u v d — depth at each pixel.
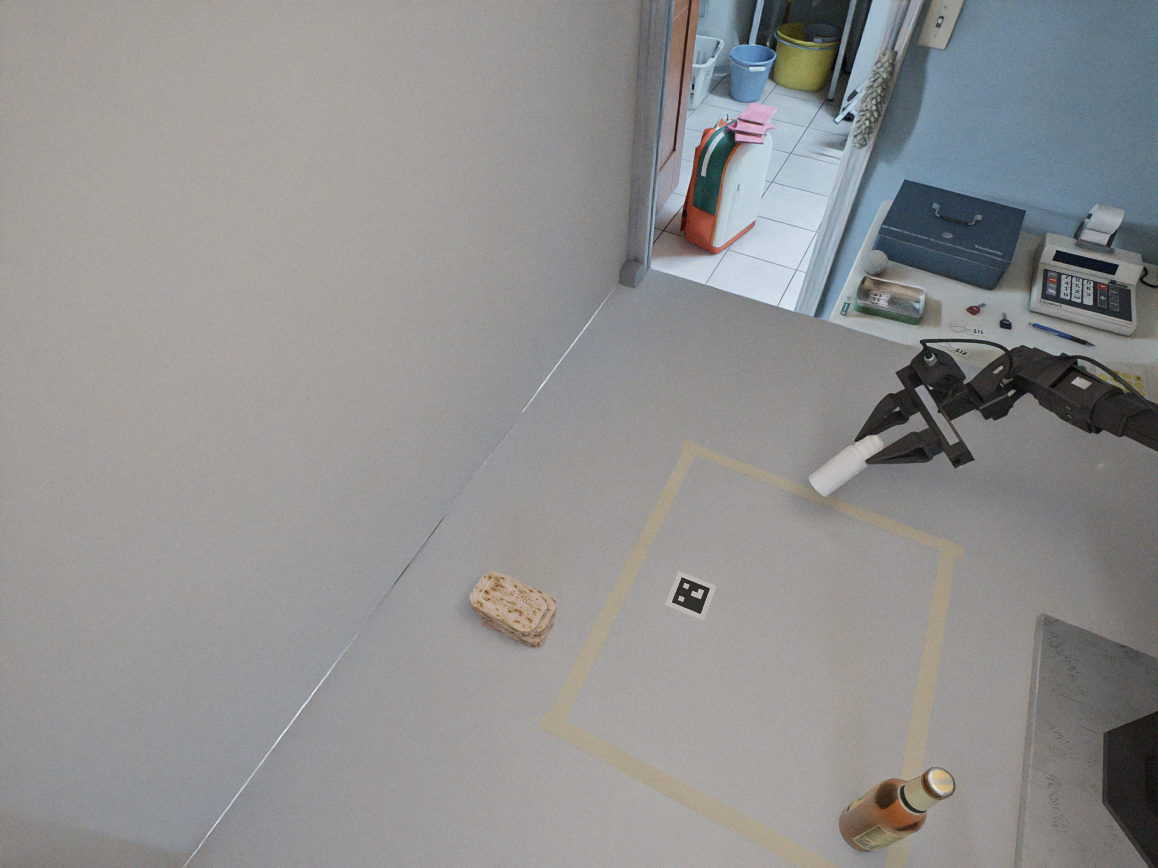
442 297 0.811
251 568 0.673
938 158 1.773
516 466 1.094
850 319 1.553
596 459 1.101
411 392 0.824
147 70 0.418
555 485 1.070
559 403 1.180
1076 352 1.478
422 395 0.850
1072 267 1.606
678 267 2.868
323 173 0.575
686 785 0.795
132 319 0.467
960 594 0.945
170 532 0.564
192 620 0.624
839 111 3.736
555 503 1.048
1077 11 1.441
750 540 1.003
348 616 0.880
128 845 0.655
